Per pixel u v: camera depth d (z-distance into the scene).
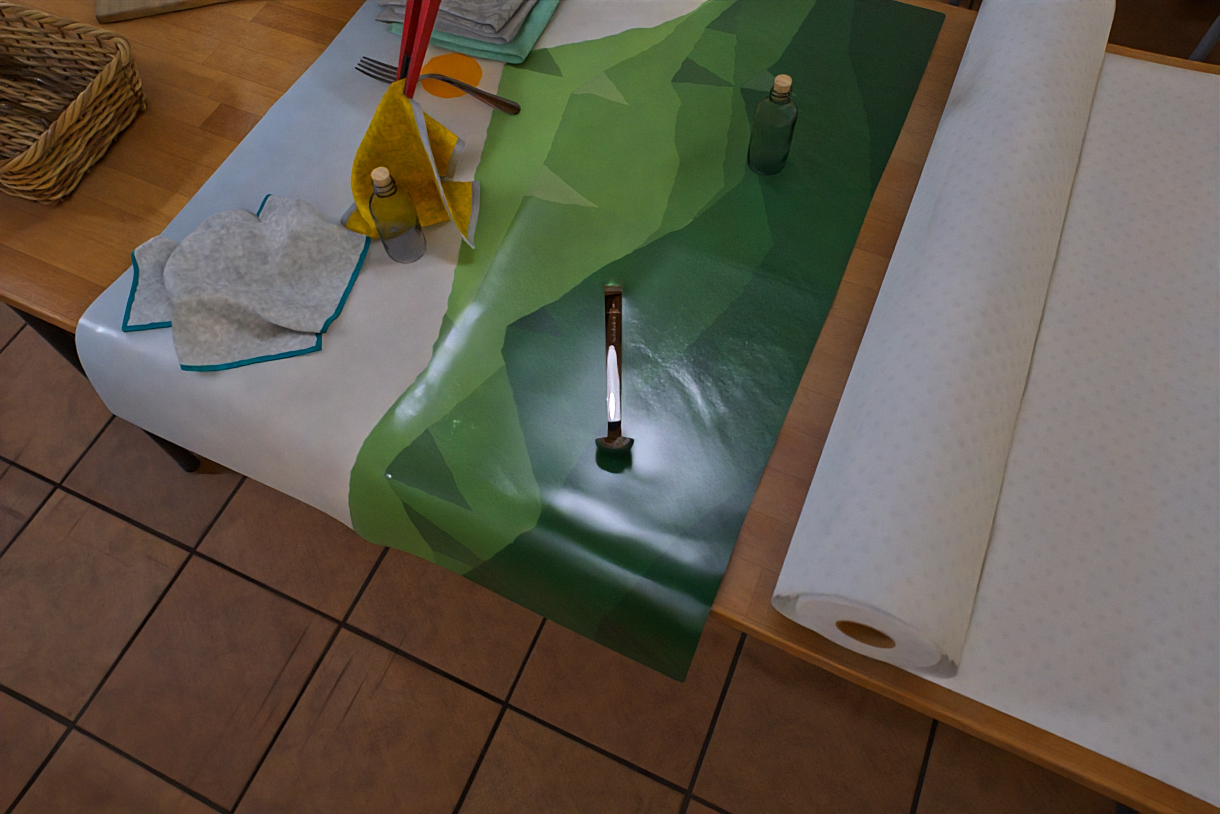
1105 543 0.639
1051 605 0.618
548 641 1.342
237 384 0.725
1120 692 0.587
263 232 0.767
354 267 0.779
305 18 0.964
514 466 0.679
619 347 0.726
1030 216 0.677
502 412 0.708
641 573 0.636
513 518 0.661
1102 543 0.639
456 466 0.680
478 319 0.754
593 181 0.831
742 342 0.735
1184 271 0.757
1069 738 0.574
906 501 0.553
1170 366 0.711
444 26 0.931
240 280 0.754
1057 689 0.589
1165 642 0.603
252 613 1.380
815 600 0.552
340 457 0.700
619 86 0.892
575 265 0.781
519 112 0.878
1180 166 0.816
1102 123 0.847
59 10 0.983
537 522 0.657
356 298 0.770
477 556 0.698
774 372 0.719
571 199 0.820
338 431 0.700
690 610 0.627
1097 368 0.712
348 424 0.702
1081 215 0.791
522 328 0.749
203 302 0.717
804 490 0.667
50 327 1.080
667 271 0.775
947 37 0.915
